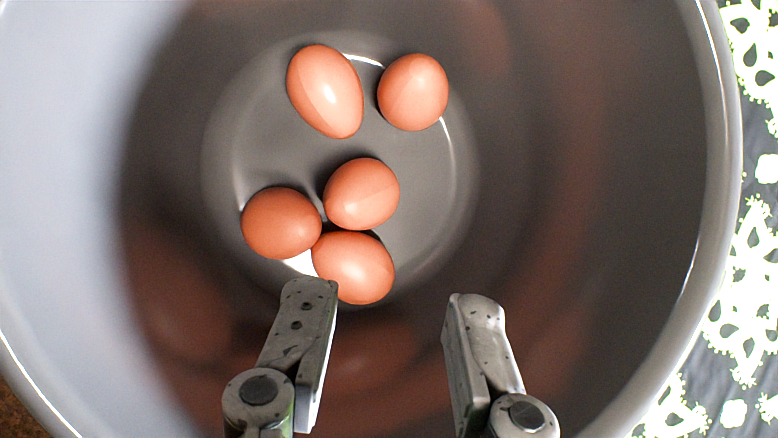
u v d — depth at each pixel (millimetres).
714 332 533
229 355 300
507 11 317
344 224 382
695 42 232
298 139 429
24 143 202
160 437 214
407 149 448
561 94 324
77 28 216
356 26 406
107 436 195
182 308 298
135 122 288
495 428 90
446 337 123
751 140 522
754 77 516
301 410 97
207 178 408
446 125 452
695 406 536
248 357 312
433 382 317
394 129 444
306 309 110
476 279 394
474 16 341
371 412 296
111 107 260
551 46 310
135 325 250
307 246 378
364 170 386
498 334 112
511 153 396
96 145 252
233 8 317
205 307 322
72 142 233
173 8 271
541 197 361
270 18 358
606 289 284
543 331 305
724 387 541
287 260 436
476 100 415
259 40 379
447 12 352
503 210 404
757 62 515
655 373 238
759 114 521
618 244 288
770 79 520
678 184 256
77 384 197
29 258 200
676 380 529
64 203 227
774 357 550
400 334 383
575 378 265
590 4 268
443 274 435
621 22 260
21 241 197
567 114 326
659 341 243
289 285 117
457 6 341
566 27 291
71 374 197
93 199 250
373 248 398
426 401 302
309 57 376
